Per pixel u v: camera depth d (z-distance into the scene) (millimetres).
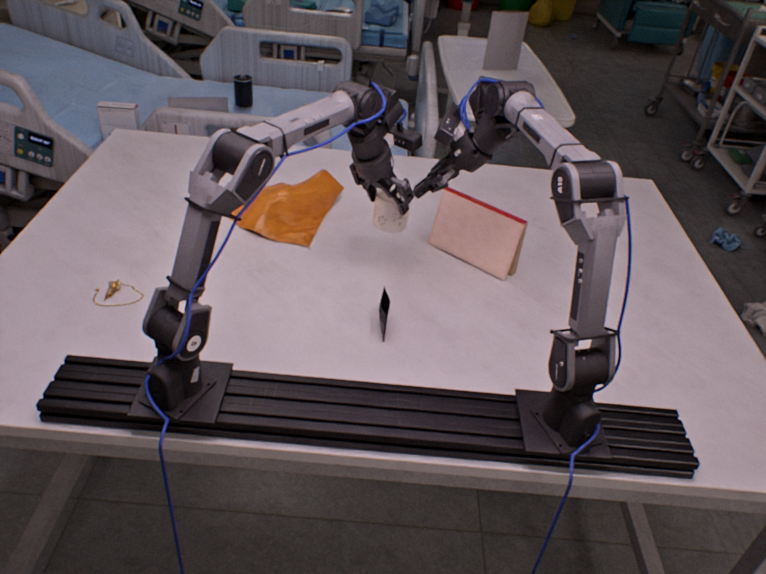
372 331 1305
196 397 1059
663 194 3861
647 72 5752
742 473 1094
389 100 1178
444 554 1886
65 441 1080
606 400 1205
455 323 1348
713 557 1952
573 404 1022
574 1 6879
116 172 1735
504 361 1267
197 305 978
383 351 1261
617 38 6198
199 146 1899
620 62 5925
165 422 1002
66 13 2905
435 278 1470
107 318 1270
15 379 1125
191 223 938
